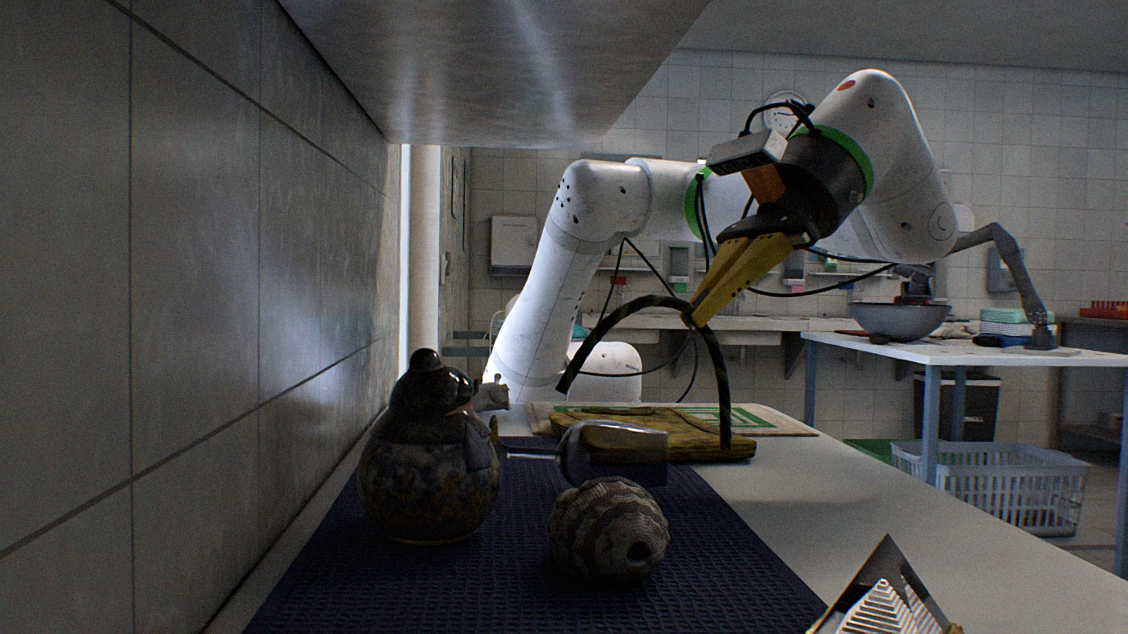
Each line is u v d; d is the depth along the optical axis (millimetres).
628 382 1551
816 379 5346
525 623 457
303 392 696
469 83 820
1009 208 5390
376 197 1103
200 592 452
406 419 580
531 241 4985
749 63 5205
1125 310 4984
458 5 580
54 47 291
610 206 1233
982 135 5350
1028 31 4588
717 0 4240
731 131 5219
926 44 4913
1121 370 5513
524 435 1009
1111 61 5135
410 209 2334
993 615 485
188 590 433
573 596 498
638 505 513
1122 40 4687
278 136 600
